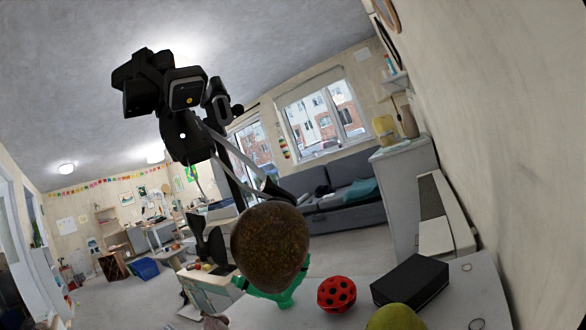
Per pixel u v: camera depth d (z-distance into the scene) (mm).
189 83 220
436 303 212
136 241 4381
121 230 4246
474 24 128
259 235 160
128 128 2684
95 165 3271
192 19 1359
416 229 1203
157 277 2631
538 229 91
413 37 477
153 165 5830
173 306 1668
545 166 79
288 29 2048
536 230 95
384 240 1876
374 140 3045
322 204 2609
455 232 411
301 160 3872
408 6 341
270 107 3856
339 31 2375
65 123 1493
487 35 115
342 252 1999
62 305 1043
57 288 1107
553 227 63
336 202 2511
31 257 903
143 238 4581
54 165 2058
